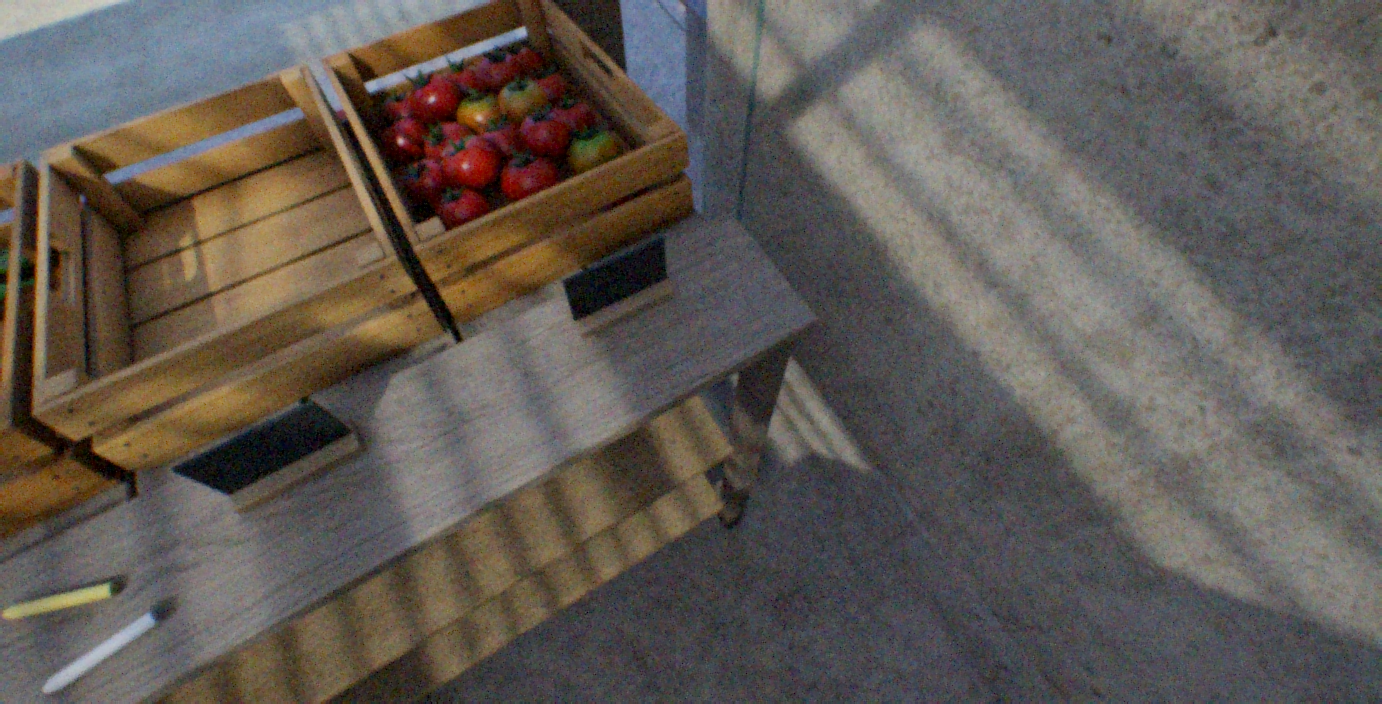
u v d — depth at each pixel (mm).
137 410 561
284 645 868
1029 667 1079
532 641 1295
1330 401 497
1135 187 547
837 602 1329
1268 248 484
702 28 1643
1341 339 471
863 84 774
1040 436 794
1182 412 610
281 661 859
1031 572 953
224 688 845
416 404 578
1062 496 812
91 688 474
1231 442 582
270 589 505
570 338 610
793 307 627
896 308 931
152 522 530
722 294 634
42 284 608
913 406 1018
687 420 1017
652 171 677
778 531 1396
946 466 1018
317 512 533
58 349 575
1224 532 633
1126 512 732
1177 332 576
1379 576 527
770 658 1280
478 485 543
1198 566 681
